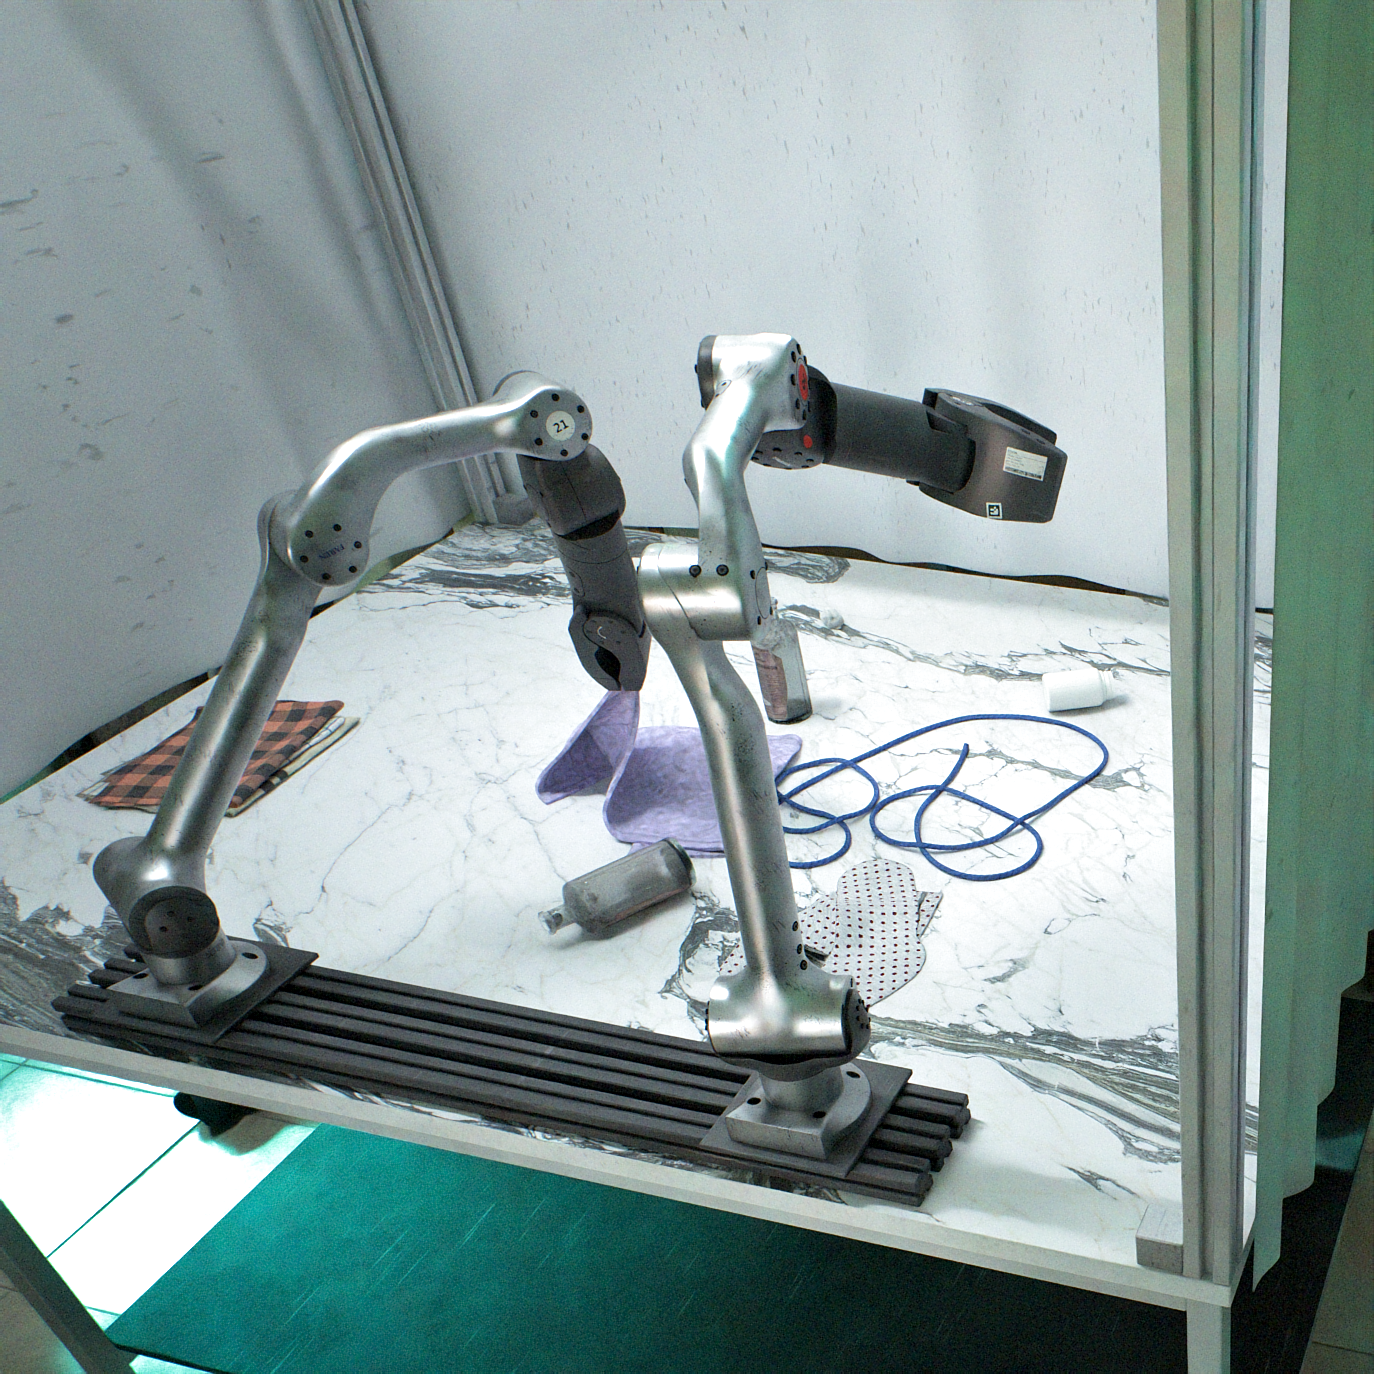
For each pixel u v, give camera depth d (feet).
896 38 5.832
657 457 7.295
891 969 4.859
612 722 5.629
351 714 6.041
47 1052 4.678
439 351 6.969
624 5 6.016
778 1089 4.033
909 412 4.088
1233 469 2.509
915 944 4.959
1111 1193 4.143
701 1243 6.669
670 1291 6.461
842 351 6.700
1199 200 2.285
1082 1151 4.264
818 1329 6.325
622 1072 4.347
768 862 3.683
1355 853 4.488
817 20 5.840
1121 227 6.064
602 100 6.280
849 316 6.556
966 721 6.106
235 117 5.985
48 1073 8.471
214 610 6.249
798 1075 4.000
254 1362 6.136
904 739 5.967
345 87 6.315
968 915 5.104
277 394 6.382
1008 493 4.213
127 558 5.875
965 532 7.098
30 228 5.282
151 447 5.864
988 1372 6.178
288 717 5.914
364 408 6.824
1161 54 2.147
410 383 7.081
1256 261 2.380
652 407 7.136
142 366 5.788
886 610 6.862
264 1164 7.976
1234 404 2.439
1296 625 2.752
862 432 4.012
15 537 5.481
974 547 7.130
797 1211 4.166
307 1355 6.168
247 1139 8.113
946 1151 4.205
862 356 6.651
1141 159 5.870
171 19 5.684
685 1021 4.654
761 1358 6.206
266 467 6.382
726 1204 4.287
